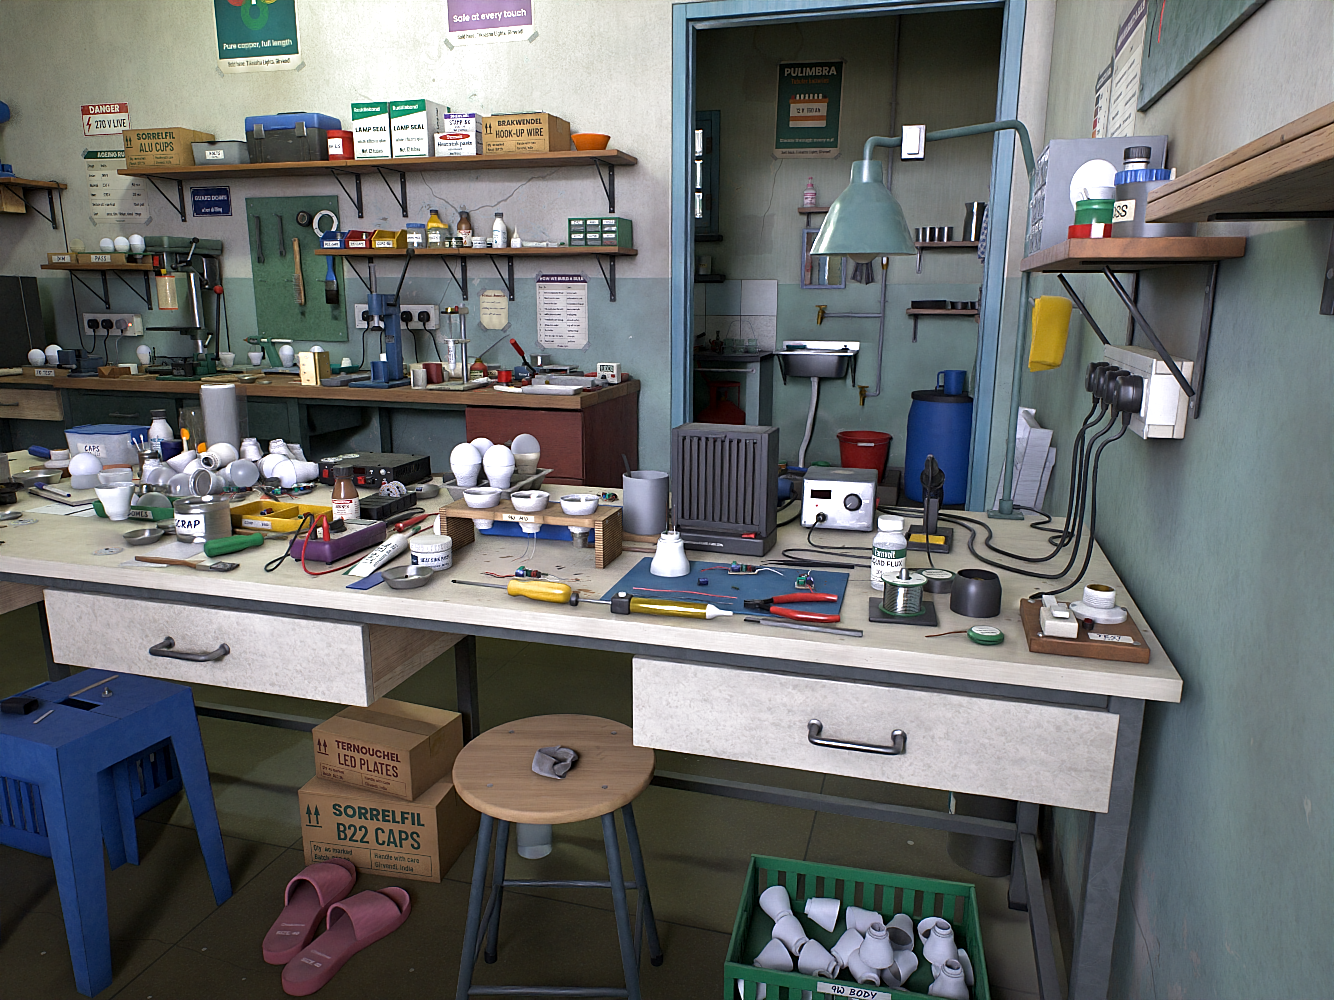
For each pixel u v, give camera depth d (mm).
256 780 2201
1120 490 1409
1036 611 1087
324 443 3973
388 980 1564
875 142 1327
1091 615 1052
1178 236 923
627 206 3386
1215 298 987
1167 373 1062
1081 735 994
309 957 1579
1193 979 905
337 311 3802
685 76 3232
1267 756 756
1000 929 1696
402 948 1640
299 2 3568
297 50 3612
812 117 5218
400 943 1653
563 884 1545
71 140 3995
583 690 2705
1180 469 1079
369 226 3691
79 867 1492
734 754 1115
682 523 1408
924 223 5177
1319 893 645
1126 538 1344
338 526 1374
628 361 3514
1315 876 654
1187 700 989
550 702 2625
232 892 1782
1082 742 996
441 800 1807
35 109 4012
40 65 3956
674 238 3365
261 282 3872
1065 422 2045
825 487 1517
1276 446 783
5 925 1696
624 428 3376
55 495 1714
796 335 5507
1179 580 1051
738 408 5434
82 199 4046
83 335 4206
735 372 5658
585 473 3024
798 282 5437
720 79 5312
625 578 1255
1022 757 1017
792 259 5418
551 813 1221
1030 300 1931
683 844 1953
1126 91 1578
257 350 3965
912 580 1110
